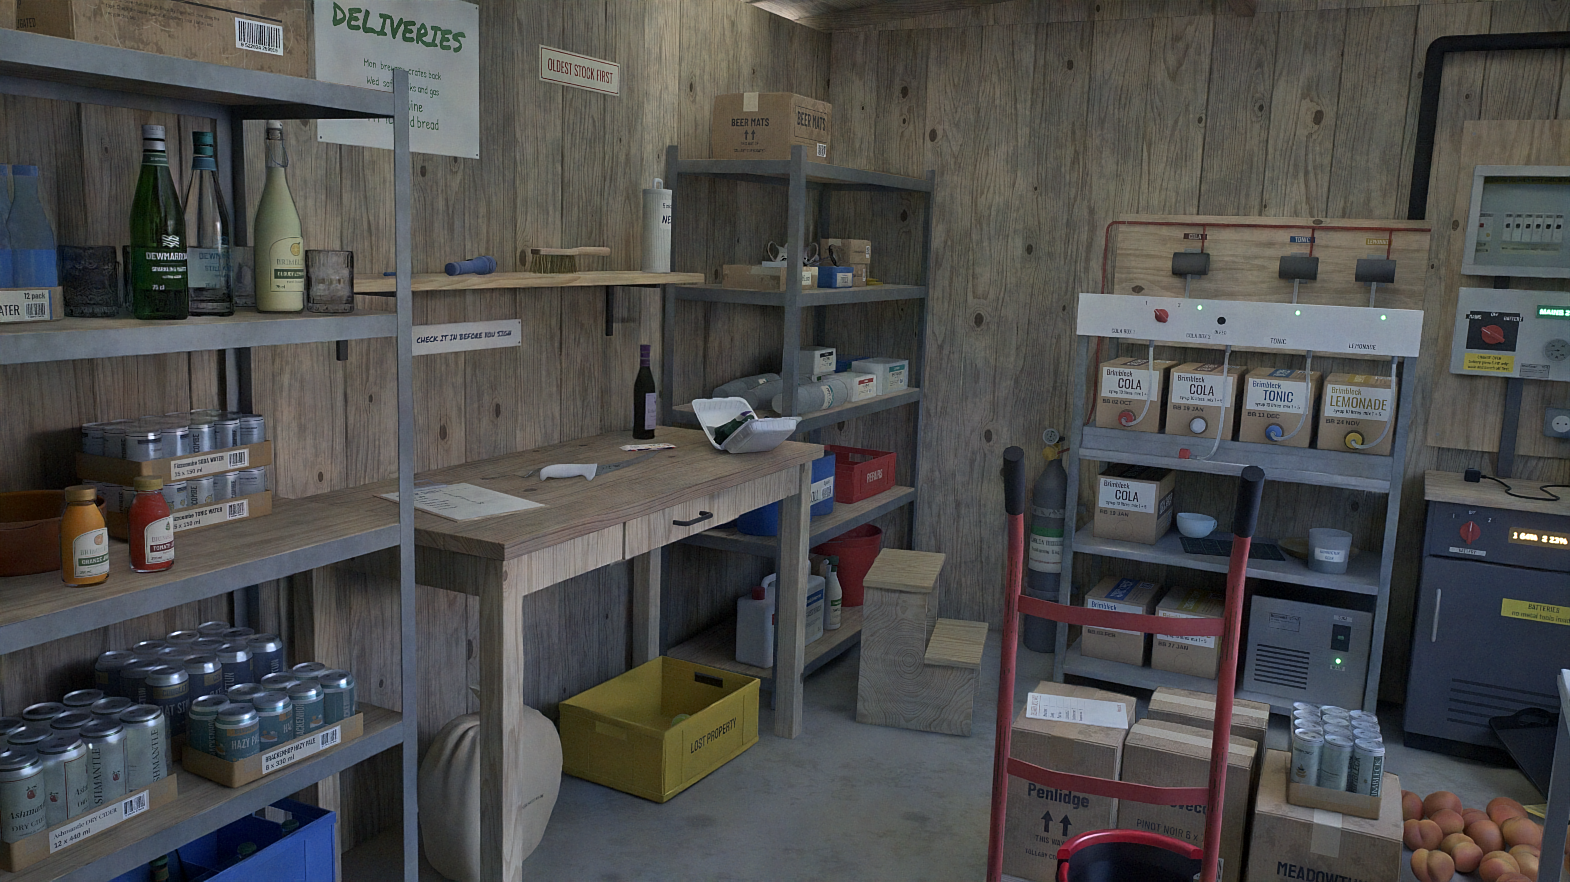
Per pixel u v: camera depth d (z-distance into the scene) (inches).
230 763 78.69
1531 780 127.33
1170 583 170.60
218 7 74.31
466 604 123.48
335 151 102.78
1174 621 75.41
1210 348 163.08
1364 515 158.31
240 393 96.02
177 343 70.93
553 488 109.54
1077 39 167.21
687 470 120.14
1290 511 162.32
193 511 83.60
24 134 80.04
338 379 105.59
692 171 145.22
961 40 174.48
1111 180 167.48
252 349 97.44
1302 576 144.15
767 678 149.23
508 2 119.78
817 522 159.10
